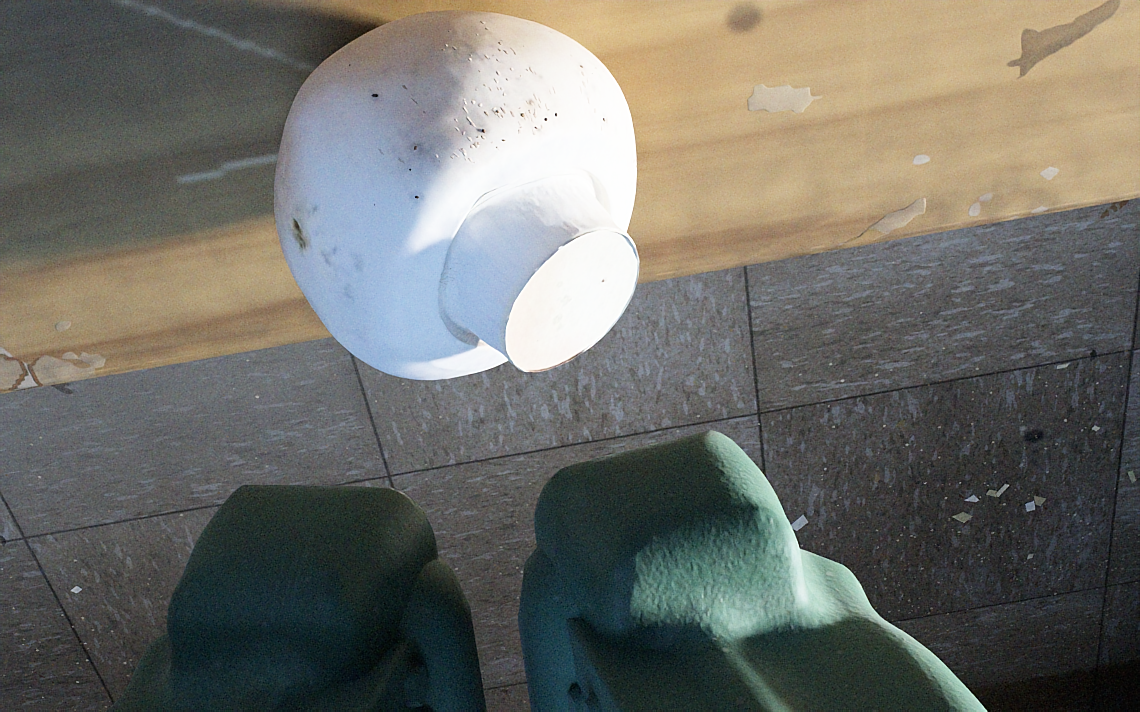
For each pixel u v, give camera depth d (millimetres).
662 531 111
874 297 1360
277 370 1351
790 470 1485
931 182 254
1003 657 1696
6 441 1375
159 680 117
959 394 1442
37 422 1364
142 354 262
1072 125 249
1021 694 1741
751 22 232
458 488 1461
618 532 112
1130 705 1773
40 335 257
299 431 1398
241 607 112
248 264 252
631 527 112
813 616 114
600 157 210
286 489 120
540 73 204
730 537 112
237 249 250
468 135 198
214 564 114
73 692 1595
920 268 1344
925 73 241
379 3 225
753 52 236
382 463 1432
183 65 229
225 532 116
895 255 1333
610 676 109
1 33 223
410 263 201
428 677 117
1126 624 1679
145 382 1347
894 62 239
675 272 261
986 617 1650
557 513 117
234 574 113
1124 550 1602
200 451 1403
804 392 1423
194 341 261
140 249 248
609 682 108
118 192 241
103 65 228
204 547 116
